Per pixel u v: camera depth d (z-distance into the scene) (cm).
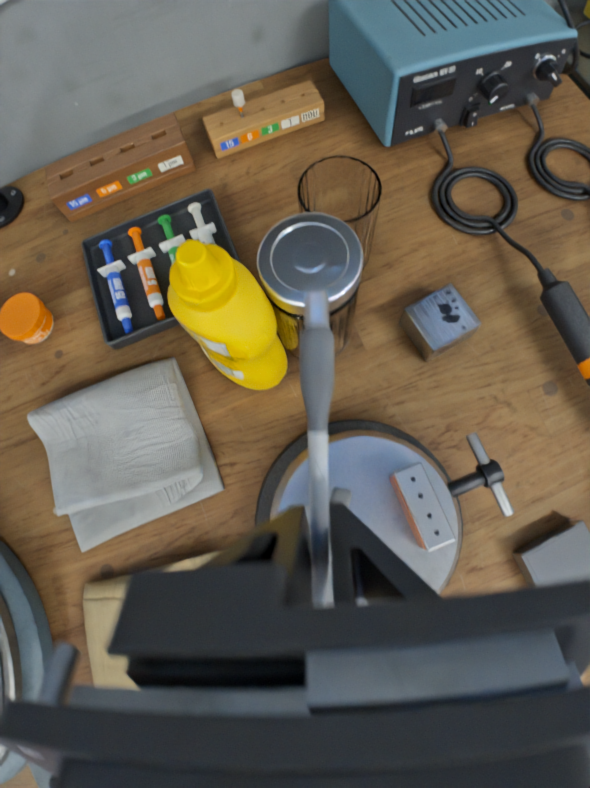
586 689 5.2
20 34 36.0
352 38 40.1
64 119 46.8
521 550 32.9
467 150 44.5
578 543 31.5
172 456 37.4
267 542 10.7
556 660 5.9
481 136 44.9
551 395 36.8
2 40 35.6
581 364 34.4
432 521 23.8
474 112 42.1
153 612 7.4
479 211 42.3
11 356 42.8
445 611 6.7
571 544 31.5
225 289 25.1
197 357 40.8
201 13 41.5
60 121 46.8
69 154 51.3
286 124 45.8
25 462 39.5
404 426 37.3
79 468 38.0
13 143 46.7
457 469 35.9
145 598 7.7
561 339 38.0
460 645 6.4
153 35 41.9
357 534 11.3
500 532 34.2
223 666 7.4
